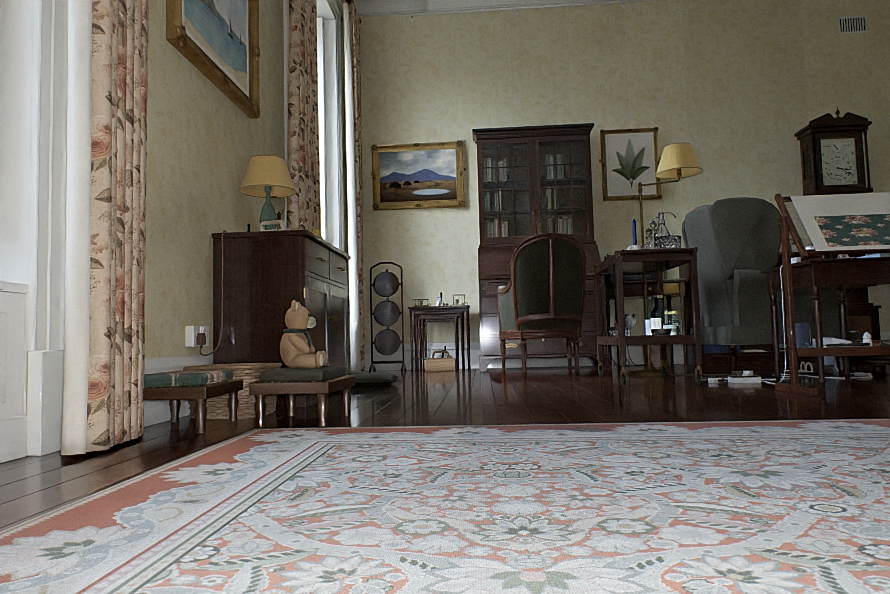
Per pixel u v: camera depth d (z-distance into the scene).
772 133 5.849
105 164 1.779
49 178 1.827
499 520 0.988
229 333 2.854
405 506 1.085
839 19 5.867
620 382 3.765
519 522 0.975
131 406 1.928
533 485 1.213
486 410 2.511
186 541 0.923
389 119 6.128
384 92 6.150
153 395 2.079
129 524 1.018
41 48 1.804
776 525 0.927
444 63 6.124
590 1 6.049
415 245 6.027
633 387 3.397
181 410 2.554
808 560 0.784
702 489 1.149
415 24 6.172
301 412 2.608
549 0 6.072
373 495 1.167
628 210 5.900
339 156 5.645
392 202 6.044
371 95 6.157
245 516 1.048
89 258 1.710
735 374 3.571
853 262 3.119
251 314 2.852
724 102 5.900
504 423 2.123
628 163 5.906
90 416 1.714
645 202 5.893
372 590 0.725
